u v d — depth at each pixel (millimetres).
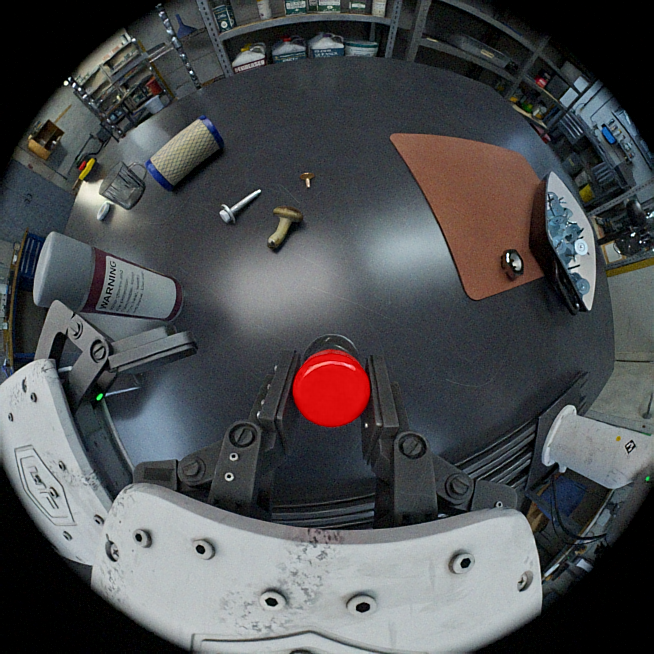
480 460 200
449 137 264
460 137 269
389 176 257
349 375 71
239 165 260
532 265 245
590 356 236
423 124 270
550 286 247
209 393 236
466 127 273
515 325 242
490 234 248
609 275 507
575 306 190
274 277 246
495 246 247
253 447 51
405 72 295
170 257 250
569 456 129
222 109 278
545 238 195
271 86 284
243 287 246
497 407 233
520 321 242
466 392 236
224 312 244
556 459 159
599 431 93
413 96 280
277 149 262
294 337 242
